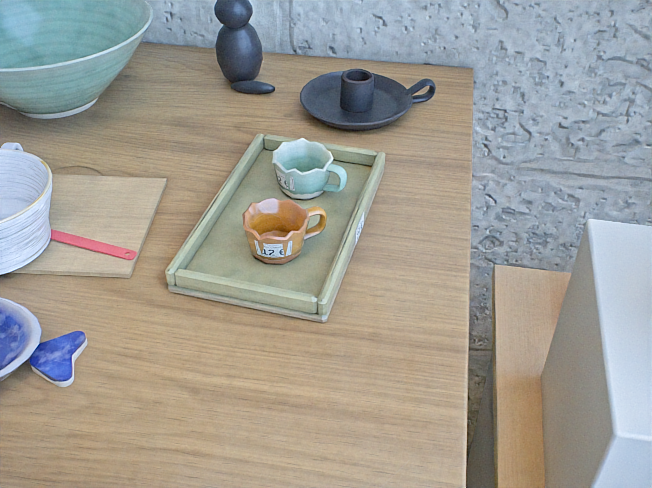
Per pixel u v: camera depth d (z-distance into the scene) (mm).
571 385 580
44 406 454
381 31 820
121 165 664
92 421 445
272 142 664
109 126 717
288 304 507
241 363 482
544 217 936
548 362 698
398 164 668
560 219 935
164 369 478
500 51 810
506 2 775
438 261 563
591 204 913
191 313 518
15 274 549
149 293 533
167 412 451
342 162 658
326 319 509
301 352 490
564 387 607
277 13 827
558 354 653
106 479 415
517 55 809
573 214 927
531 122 858
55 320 512
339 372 476
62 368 469
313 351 491
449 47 815
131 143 693
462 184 644
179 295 532
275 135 664
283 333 503
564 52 798
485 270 1008
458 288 539
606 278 549
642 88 810
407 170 660
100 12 785
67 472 418
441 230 593
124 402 457
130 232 581
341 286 540
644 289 540
